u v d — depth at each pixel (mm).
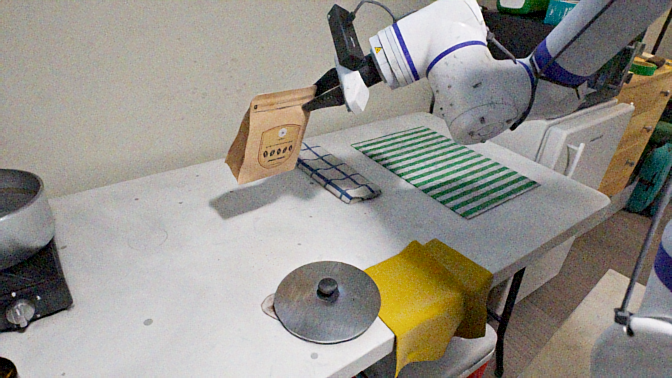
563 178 1176
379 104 1479
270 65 1155
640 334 362
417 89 1561
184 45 996
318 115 1338
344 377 642
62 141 937
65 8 830
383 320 698
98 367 595
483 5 1554
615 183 2200
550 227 967
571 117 1337
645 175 2331
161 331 654
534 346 1589
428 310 719
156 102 1019
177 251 812
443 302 738
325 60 1256
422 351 767
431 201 1027
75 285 721
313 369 616
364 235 894
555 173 1198
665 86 1946
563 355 634
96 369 592
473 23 625
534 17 1288
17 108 860
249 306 708
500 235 928
